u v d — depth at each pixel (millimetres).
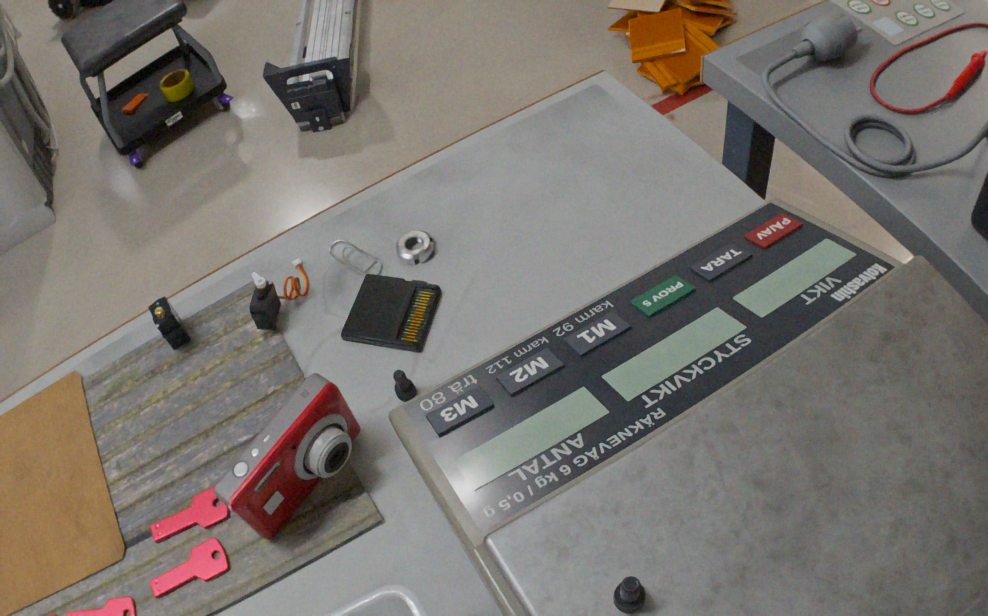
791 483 314
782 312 401
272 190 1965
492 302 521
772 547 299
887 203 525
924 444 311
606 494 326
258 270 570
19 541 452
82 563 438
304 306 543
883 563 283
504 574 313
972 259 479
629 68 2048
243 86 2275
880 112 577
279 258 574
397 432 430
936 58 613
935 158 540
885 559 284
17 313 1865
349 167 1969
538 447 380
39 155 2128
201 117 2218
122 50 1868
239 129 2146
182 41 2288
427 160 612
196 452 480
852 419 326
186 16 2640
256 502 408
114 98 2255
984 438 304
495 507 358
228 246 1870
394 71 2188
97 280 1881
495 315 514
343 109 2092
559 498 329
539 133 612
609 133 601
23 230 2015
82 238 1991
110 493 469
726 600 289
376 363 505
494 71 2118
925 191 522
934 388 326
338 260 563
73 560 440
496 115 2003
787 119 587
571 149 596
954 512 288
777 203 487
